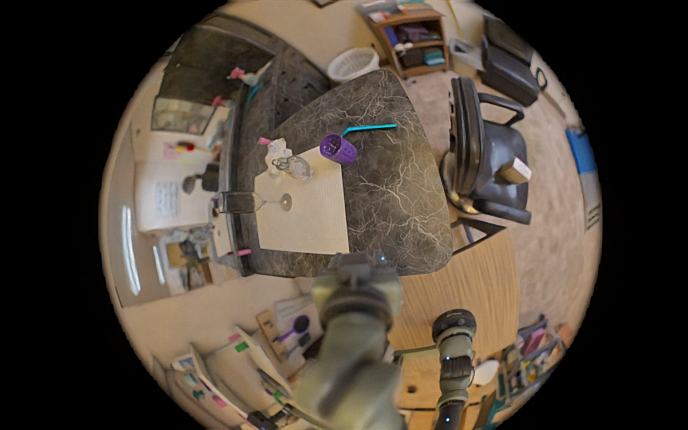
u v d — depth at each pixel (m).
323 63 0.988
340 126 0.359
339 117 0.358
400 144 0.298
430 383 1.082
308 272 0.449
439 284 0.431
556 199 0.461
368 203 0.344
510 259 0.307
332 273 0.179
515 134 0.391
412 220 0.303
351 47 0.817
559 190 0.420
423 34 0.455
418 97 1.015
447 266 0.417
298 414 0.188
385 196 0.325
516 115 0.312
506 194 0.479
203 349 0.299
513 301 0.287
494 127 0.454
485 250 0.355
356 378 0.052
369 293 0.122
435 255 0.285
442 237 0.276
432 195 0.280
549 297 0.450
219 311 0.467
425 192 0.286
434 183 0.275
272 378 0.408
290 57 0.645
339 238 0.386
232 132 0.624
